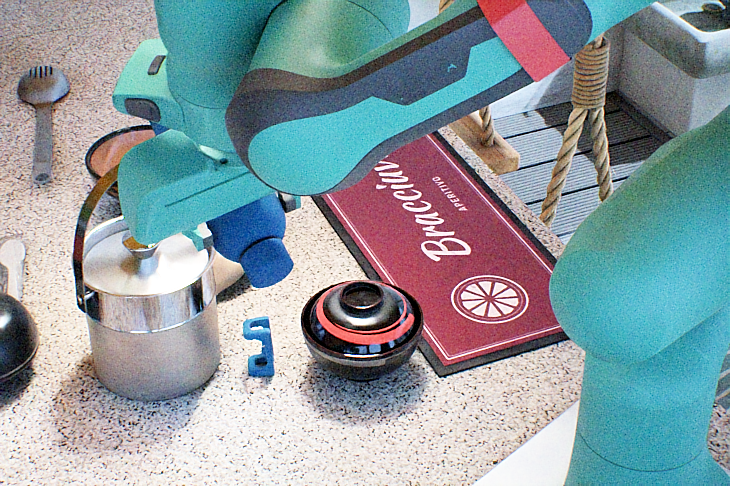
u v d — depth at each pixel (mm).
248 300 1487
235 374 1382
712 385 1017
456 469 1262
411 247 1560
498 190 1668
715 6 3648
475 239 1572
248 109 823
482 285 1497
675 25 3398
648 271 875
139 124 1821
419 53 765
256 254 1087
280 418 1325
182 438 1303
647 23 3517
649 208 889
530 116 3698
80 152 1761
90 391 1362
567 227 3238
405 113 796
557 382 1364
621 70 3771
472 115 2453
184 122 968
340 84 795
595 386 1034
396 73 776
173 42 900
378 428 1311
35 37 2055
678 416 1012
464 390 1356
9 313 1346
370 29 859
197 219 1051
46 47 2025
